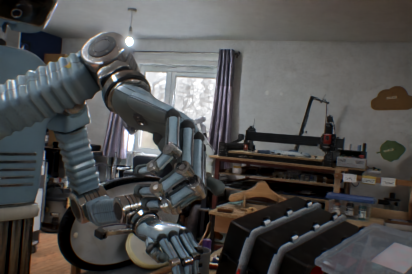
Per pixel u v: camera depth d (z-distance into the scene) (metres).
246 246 0.887
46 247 4.713
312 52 5.515
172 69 6.286
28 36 6.093
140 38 6.249
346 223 1.025
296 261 0.832
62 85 0.665
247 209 3.028
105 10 4.865
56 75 0.670
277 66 5.653
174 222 3.567
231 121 5.773
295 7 4.176
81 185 1.313
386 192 5.205
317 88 5.486
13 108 0.662
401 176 5.157
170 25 5.316
